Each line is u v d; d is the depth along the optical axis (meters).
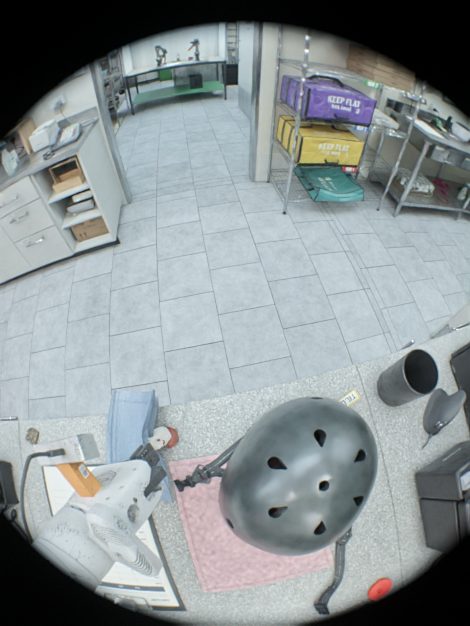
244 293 1.629
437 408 0.410
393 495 0.365
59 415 1.261
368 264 1.764
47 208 1.250
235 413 0.439
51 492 0.342
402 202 1.847
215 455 0.404
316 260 1.758
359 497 0.276
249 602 0.276
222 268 1.710
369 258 1.789
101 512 0.151
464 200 2.059
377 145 1.876
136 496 0.221
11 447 0.372
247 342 1.493
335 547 0.328
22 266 1.534
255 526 0.257
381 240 1.883
